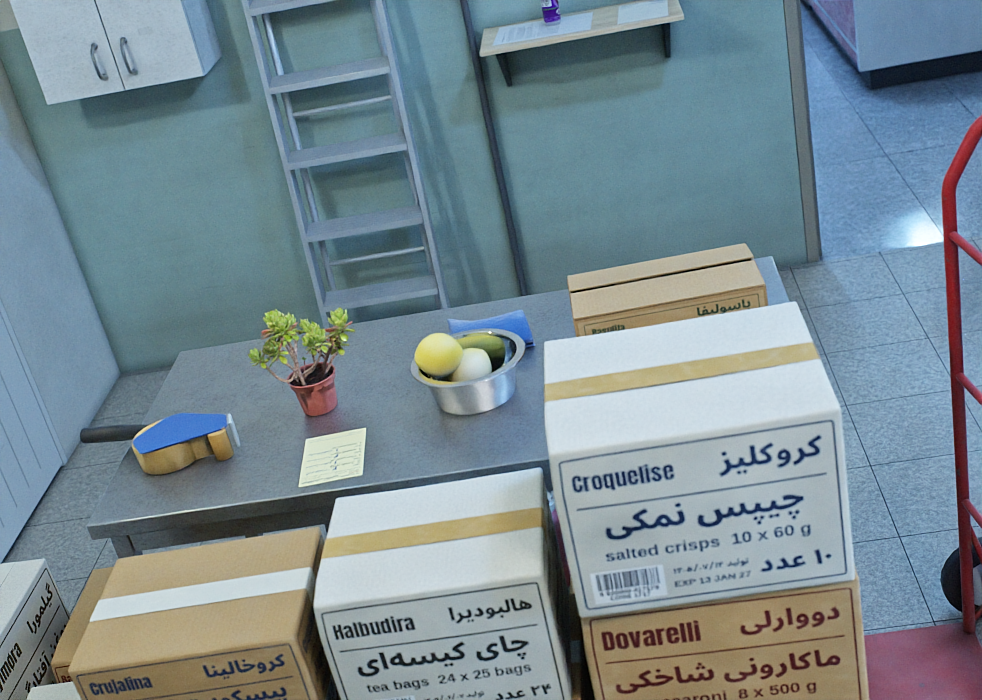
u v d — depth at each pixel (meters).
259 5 3.852
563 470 1.563
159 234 4.338
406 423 2.164
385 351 2.420
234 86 4.091
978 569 2.616
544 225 4.284
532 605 1.693
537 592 1.683
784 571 1.624
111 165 4.227
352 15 3.975
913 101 5.500
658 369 1.677
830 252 4.363
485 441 2.064
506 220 4.239
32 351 3.969
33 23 3.772
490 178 4.212
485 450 2.040
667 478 1.561
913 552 2.920
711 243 4.298
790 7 3.928
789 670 1.708
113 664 1.758
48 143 4.197
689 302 2.094
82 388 4.271
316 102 4.108
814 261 4.319
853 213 4.607
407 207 4.104
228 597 1.840
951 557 2.634
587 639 1.702
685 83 4.047
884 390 3.539
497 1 3.943
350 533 1.836
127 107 4.133
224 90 4.098
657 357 1.710
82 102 4.129
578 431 1.585
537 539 1.737
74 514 3.785
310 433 2.197
